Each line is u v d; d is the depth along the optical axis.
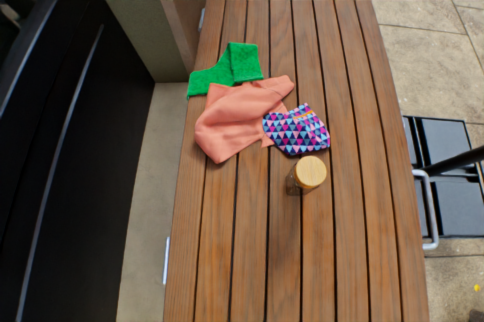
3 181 0.409
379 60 0.507
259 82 0.479
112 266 0.823
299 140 0.433
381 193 0.415
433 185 0.830
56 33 0.512
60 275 0.559
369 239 0.391
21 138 0.446
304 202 0.414
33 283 0.474
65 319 0.566
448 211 0.786
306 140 0.429
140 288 0.873
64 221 0.579
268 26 0.549
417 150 0.885
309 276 0.375
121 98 0.844
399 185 0.416
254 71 0.495
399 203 0.406
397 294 0.361
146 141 1.067
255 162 0.438
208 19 0.555
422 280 0.364
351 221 0.401
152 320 0.836
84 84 0.634
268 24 0.551
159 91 1.151
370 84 0.489
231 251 0.399
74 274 0.612
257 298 0.367
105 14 0.702
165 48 0.929
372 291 0.364
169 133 1.076
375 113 0.466
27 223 0.471
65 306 0.570
